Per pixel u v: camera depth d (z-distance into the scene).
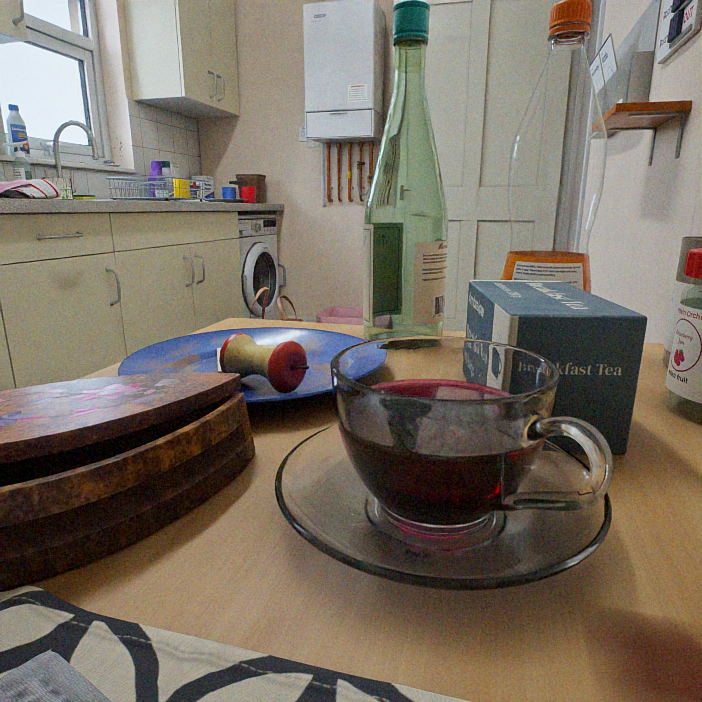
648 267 1.051
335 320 3.062
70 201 1.676
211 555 0.200
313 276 3.450
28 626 0.159
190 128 3.298
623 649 0.157
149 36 2.661
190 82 2.734
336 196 3.269
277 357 0.342
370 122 2.826
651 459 0.277
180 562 0.196
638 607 0.174
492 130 2.791
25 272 1.561
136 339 2.080
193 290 2.452
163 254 2.209
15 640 0.154
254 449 0.282
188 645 0.157
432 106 2.838
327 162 3.163
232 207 2.704
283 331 0.494
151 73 2.710
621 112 0.900
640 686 0.145
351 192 3.238
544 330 0.265
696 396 0.319
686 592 0.180
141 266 2.077
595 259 1.619
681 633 0.163
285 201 3.365
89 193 2.524
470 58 2.715
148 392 0.246
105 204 1.828
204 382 0.261
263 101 3.233
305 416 0.335
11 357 1.536
